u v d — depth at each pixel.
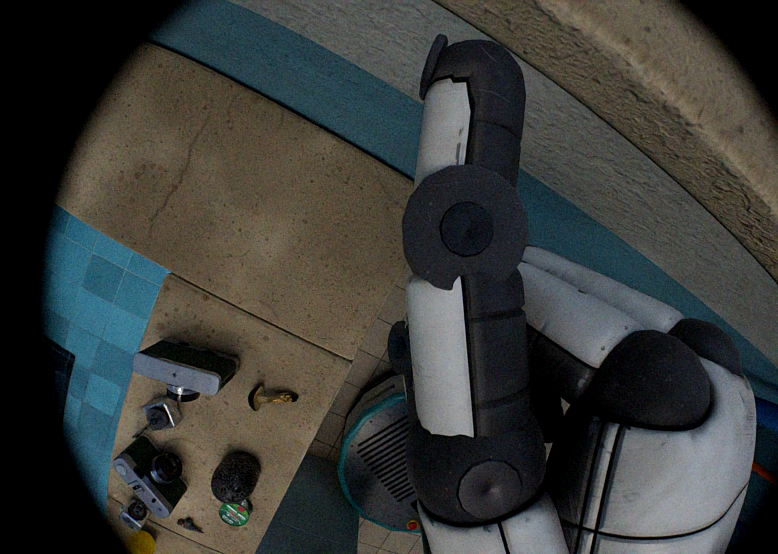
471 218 0.061
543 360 0.074
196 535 0.529
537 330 0.076
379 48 0.165
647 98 0.098
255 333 0.472
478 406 0.064
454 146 0.063
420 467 0.068
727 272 0.187
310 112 0.398
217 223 0.436
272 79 0.329
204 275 0.447
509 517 0.064
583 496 0.061
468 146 0.062
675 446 0.054
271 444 0.510
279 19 0.182
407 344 0.122
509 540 0.062
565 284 0.082
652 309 0.086
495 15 0.100
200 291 0.453
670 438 0.054
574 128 0.145
